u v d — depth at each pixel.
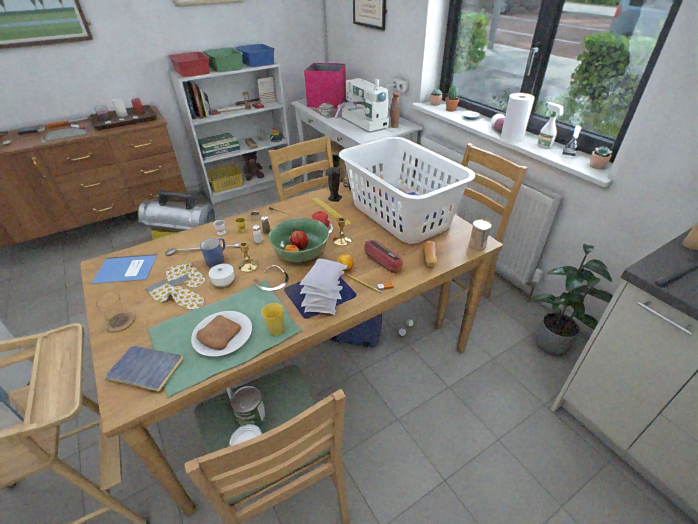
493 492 1.638
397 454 1.766
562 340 2.073
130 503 1.623
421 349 2.222
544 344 2.161
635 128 1.716
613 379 1.564
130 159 2.838
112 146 2.734
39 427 1.090
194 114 3.099
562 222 2.176
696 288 1.265
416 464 1.730
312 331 1.355
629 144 1.710
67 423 1.903
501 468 1.712
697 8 1.417
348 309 1.435
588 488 1.645
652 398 1.451
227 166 3.645
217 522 1.566
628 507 1.588
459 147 2.638
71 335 1.363
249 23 3.172
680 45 1.492
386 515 1.577
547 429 1.847
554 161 2.040
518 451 1.768
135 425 1.126
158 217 2.795
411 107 2.907
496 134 2.335
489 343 2.249
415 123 2.922
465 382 2.050
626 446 1.621
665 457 1.489
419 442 1.806
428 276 1.571
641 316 1.380
